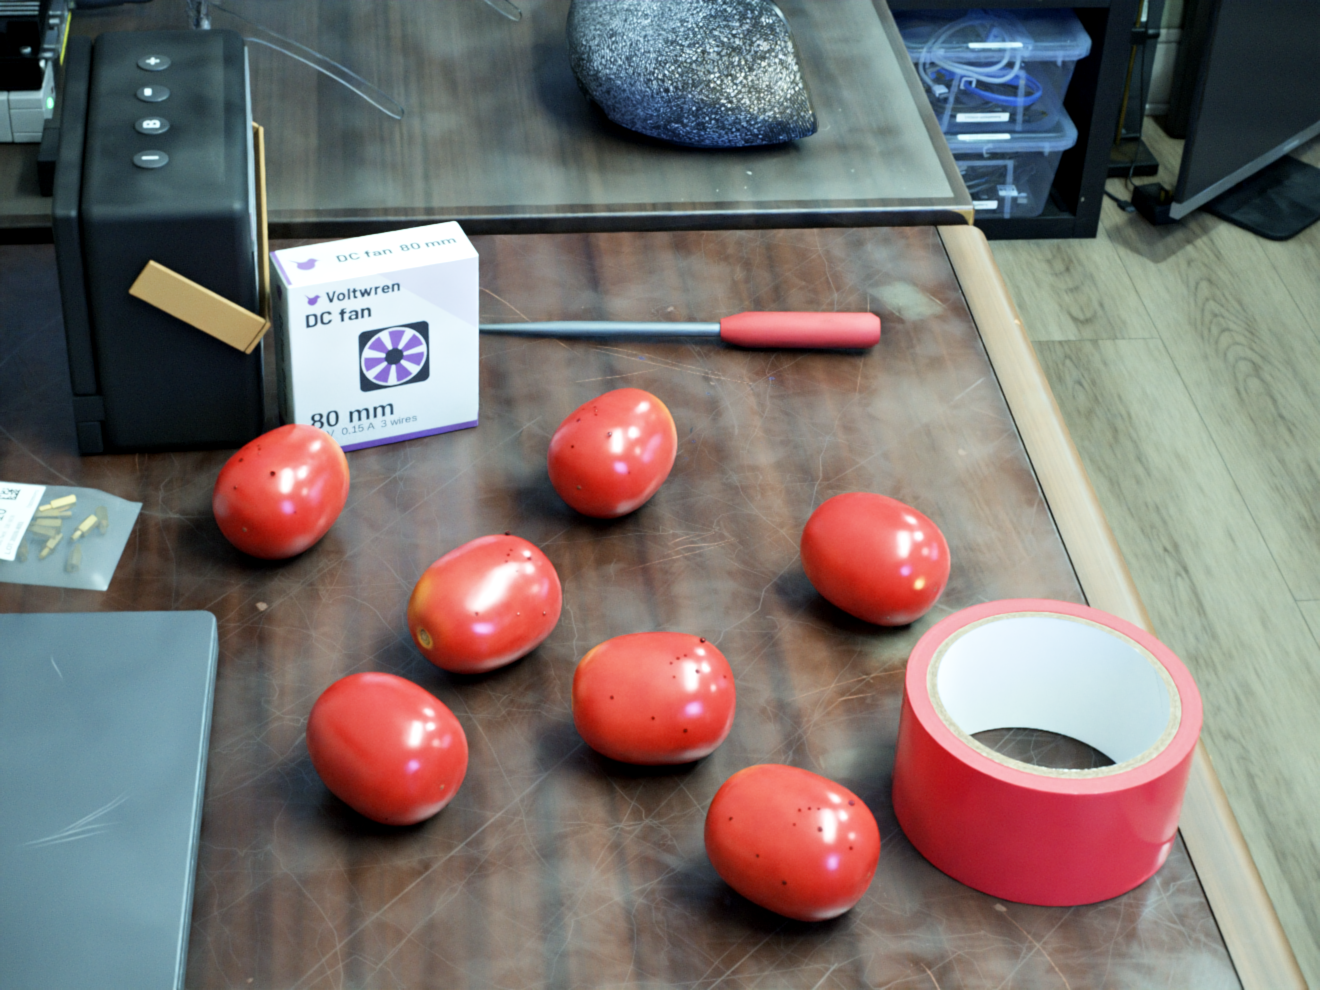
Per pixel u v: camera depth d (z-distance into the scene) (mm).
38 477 1052
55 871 839
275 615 984
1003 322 1189
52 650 932
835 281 1213
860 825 839
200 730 899
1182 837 906
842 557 972
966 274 1224
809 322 1149
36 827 855
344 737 868
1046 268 3569
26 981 798
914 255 1237
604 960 842
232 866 871
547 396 1120
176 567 1006
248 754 918
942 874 883
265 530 985
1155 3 3773
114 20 1399
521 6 1439
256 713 937
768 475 1077
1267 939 865
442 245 1049
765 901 843
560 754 926
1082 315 3468
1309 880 2575
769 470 1081
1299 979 852
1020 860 861
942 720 868
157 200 1000
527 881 871
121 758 885
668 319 1177
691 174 1284
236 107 1070
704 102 1267
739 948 850
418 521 1039
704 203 1260
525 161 1287
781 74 1263
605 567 1019
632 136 1315
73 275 1010
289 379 1049
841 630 993
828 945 853
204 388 1050
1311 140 3931
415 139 1301
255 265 1027
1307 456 3209
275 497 981
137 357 1035
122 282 1013
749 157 1302
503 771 917
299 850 878
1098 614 920
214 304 1021
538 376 1133
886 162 1304
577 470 1018
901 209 1266
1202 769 936
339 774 870
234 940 842
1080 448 3201
